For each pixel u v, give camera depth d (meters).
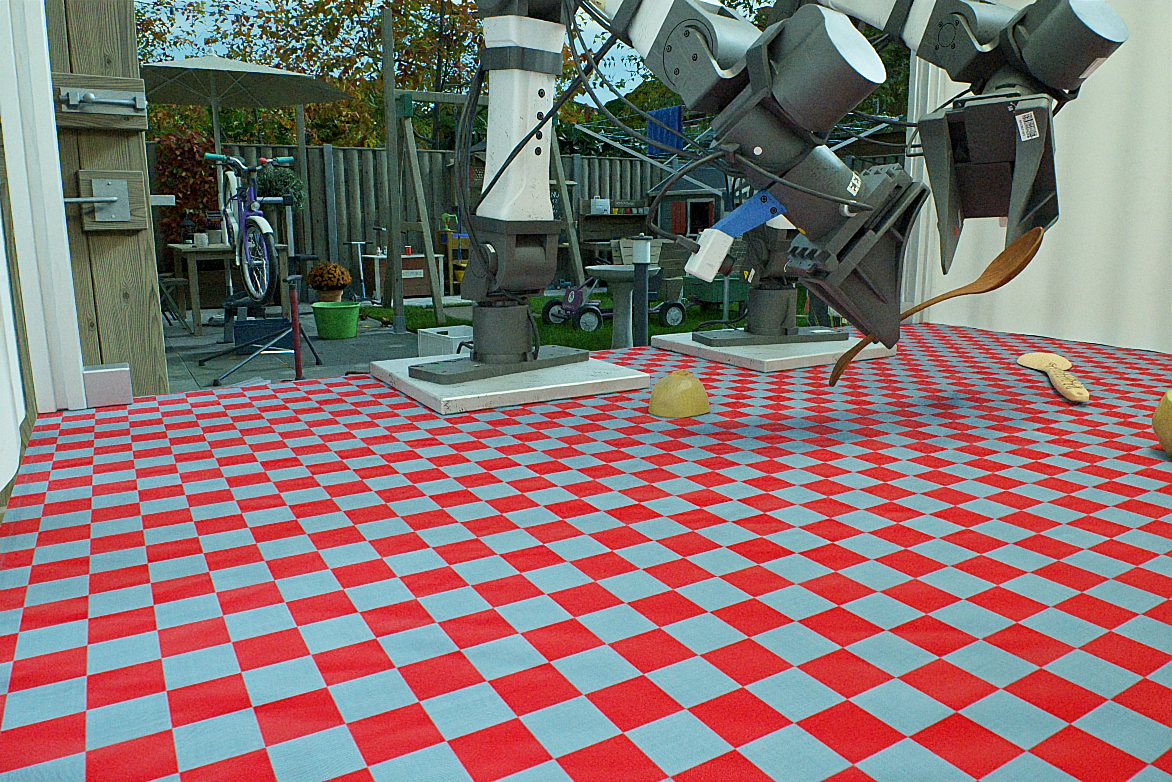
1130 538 0.437
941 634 0.338
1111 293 1.108
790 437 0.647
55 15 1.646
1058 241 1.165
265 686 0.301
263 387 0.844
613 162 11.767
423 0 11.573
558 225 0.818
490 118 0.788
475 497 0.510
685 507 0.491
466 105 0.765
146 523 0.464
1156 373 0.911
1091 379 0.877
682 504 0.497
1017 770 0.252
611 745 0.268
